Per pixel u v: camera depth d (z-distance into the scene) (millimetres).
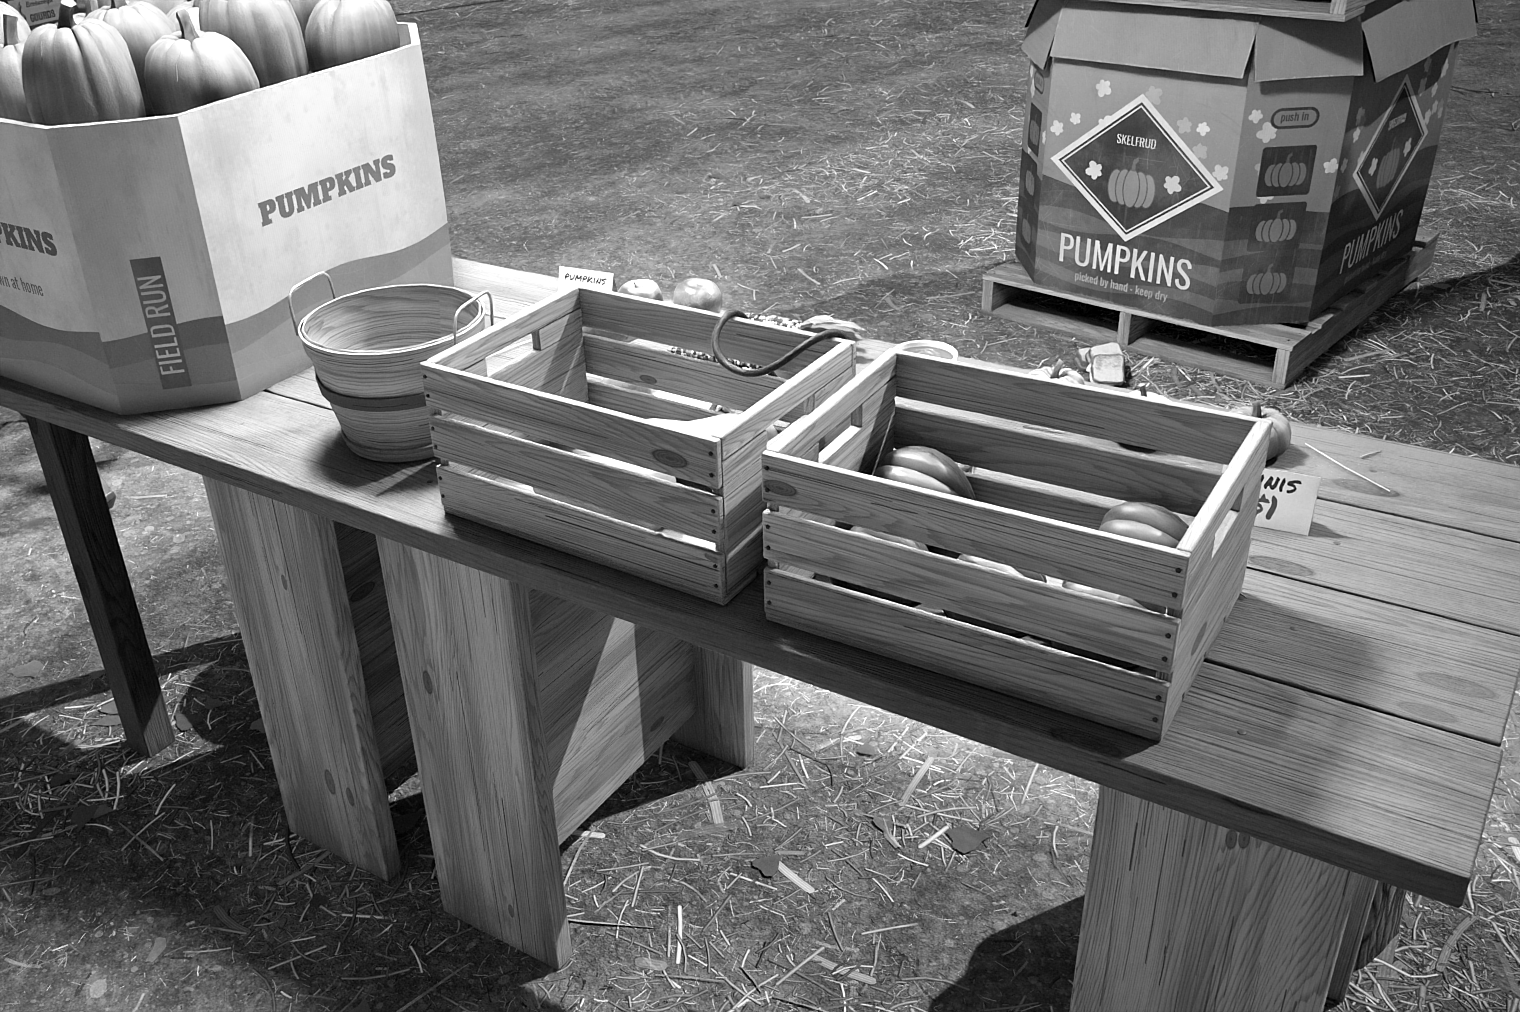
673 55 8509
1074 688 1414
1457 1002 2189
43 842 2696
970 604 1439
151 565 3575
